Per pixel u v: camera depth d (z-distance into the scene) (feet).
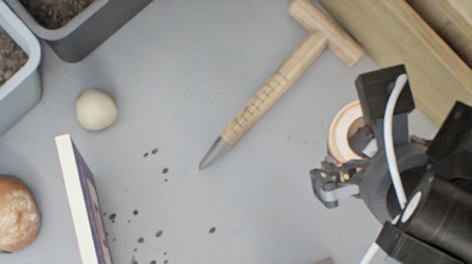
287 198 3.268
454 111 1.917
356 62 3.263
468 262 1.694
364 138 2.636
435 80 3.002
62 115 3.323
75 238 3.265
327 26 3.250
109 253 3.173
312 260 3.238
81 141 3.309
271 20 3.354
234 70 3.332
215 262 3.244
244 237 3.253
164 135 3.306
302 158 3.286
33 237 3.186
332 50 3.280
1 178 3.158
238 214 3.264
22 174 3.298
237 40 3.347
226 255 3.246
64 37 2.832
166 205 3.273
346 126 2.573
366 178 2.215
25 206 3.132
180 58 3.342
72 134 3.313
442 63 2.869
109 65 3.344
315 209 3.261
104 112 3.171
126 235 3.262
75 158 2.608
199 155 3.294
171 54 3.345
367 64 3.326
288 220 3.258
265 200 3.269
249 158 3.289
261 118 3.307
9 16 2.839
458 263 1.685
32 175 3.297
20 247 3.172
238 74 3.330
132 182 3.287
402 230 1.737
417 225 1.691
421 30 2.878
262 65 3.333
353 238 3.245
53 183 3.292
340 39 3.243
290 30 3.347
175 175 3.287
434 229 1.685
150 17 3.364
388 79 2.202
